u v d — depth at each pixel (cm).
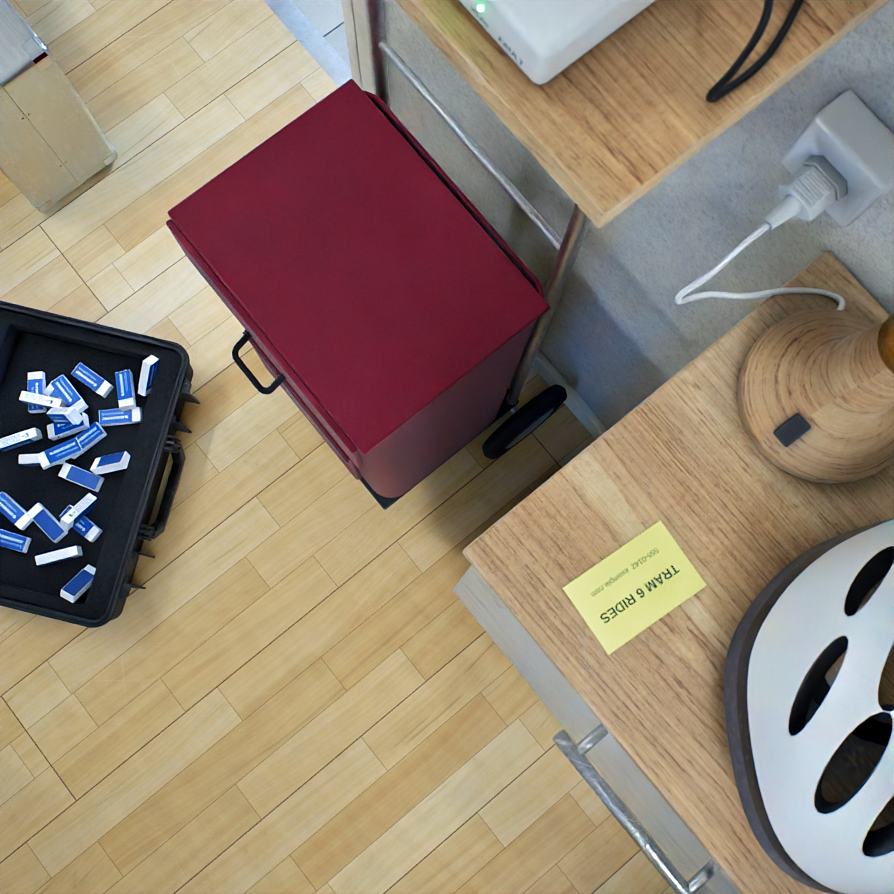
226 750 155.8
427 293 100.4
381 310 100.0
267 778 155.1
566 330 145.0
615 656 68.5
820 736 57.5
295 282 100.4
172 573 160.8
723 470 71.2
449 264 101.1
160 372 159.0
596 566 69.6
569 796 155.4
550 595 69.3
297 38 179.3
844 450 67.9
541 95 50.3
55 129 155.1
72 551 155.1
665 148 49.8
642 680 68.3
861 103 63.4
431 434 118.5
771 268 86.4
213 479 163.9
